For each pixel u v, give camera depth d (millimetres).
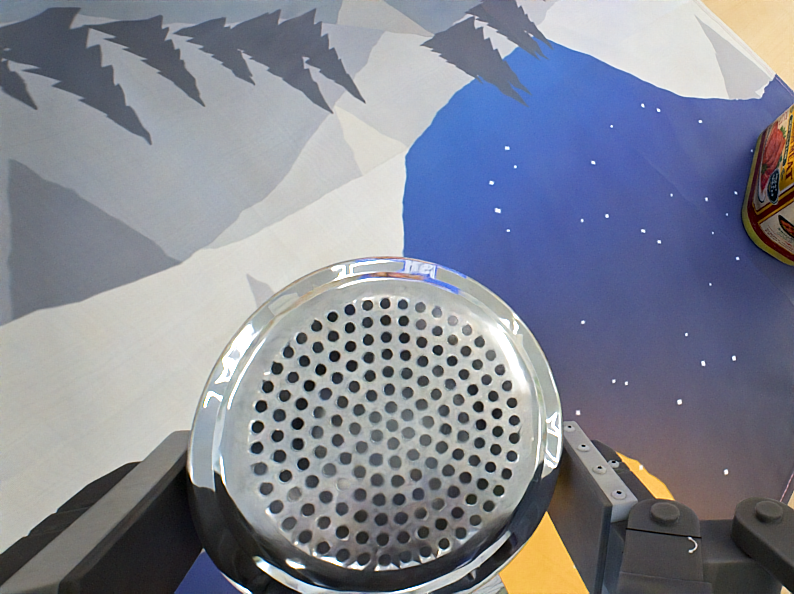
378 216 186
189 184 155
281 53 194
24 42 149
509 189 219
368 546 69
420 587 70
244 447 67
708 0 370
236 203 159
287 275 159
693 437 207
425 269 96
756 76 350
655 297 230
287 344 76
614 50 290
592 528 82
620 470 98
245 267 154
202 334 139
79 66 152
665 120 285
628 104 277
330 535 67
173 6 178
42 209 132
